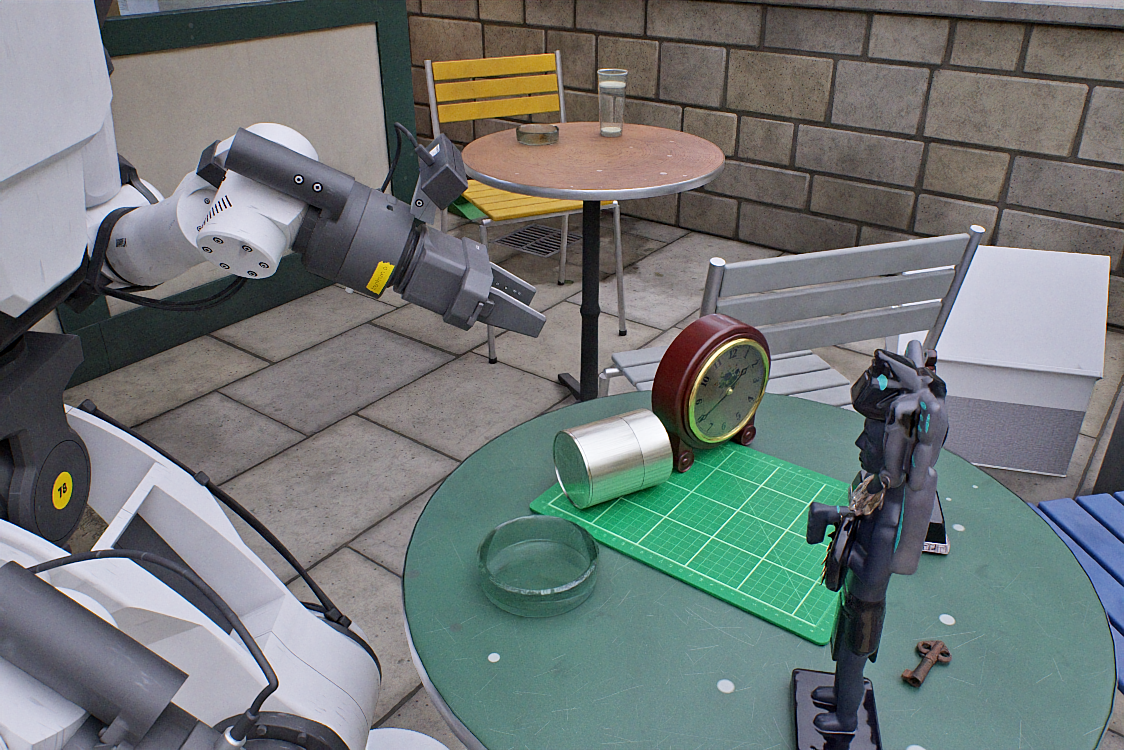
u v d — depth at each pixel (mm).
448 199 713
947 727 631
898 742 620
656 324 2914
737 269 1225
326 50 2920
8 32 537
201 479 805
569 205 2595
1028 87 2774
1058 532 1265
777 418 1003
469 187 2751
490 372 2621
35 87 570
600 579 768
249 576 814
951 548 804
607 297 3108
